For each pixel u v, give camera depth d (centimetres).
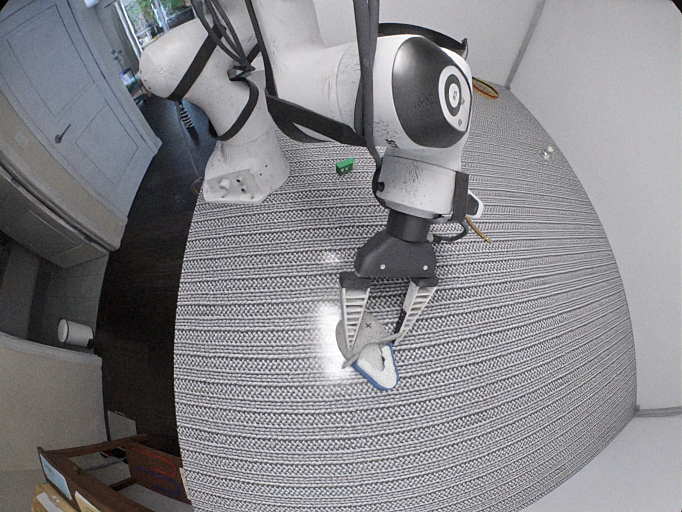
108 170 120.8
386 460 31.0
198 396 34.7
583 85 39.7
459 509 25.1
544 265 44.8
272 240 46.8
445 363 37.6
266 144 42.0
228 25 17.3
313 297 42.4
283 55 15.4
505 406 33.5
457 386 35.8
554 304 41.0
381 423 33.8
